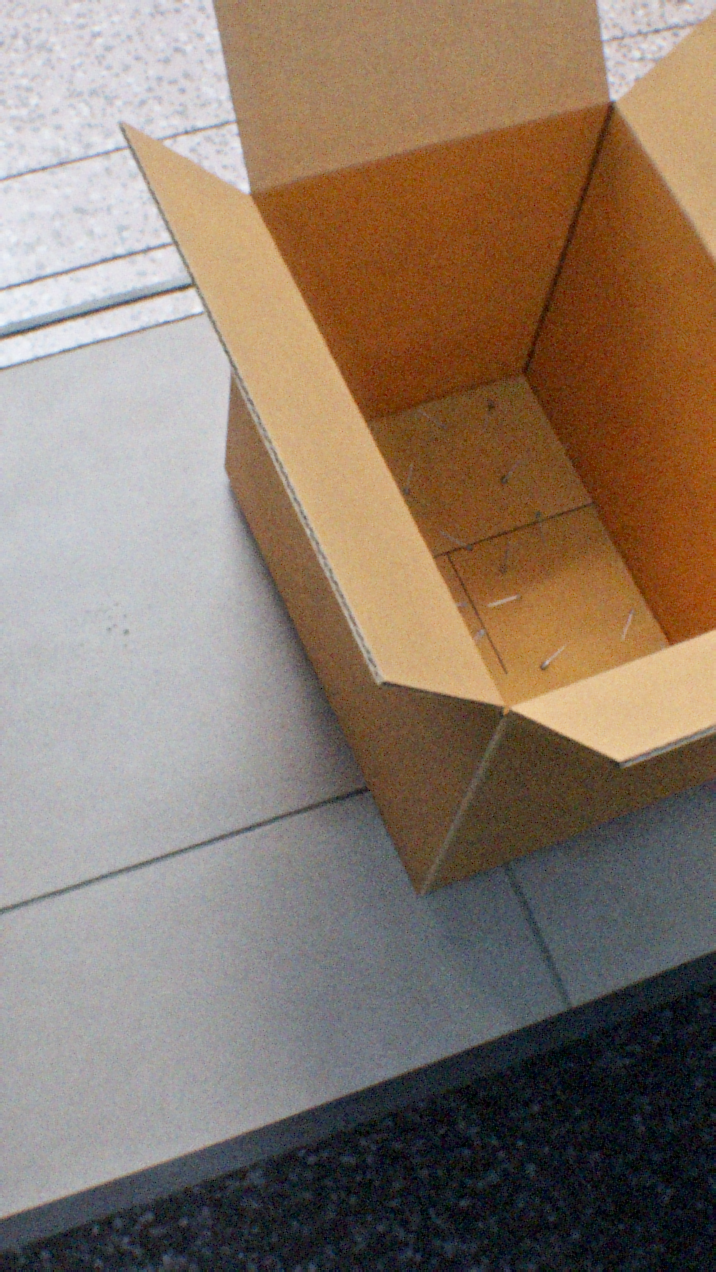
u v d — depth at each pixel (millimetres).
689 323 1140
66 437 1385
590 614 1344
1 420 1387
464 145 1111
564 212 1232
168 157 981
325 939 1217
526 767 1040
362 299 1229
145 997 1187
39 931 1202
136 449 1385
